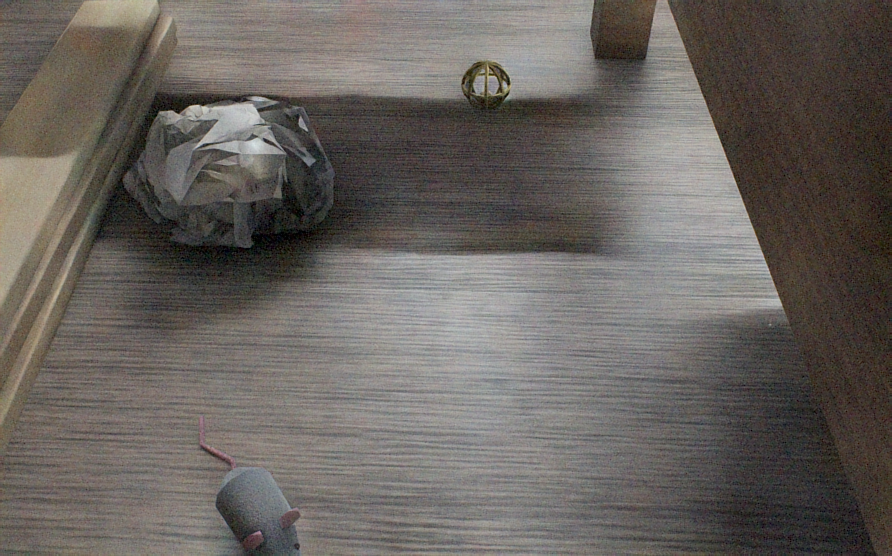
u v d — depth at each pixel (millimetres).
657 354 420
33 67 660
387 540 343
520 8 737
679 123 588
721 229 497
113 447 379
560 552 338
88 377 412
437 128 586
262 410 395
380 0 752
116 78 563
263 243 490
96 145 522
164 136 441
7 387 389
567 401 398
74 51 592
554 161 553
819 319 238
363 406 396
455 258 478
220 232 470
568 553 338
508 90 586
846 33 224
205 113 460
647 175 540
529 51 674
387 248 486
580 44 683
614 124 588
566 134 578
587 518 350
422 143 571
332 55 671
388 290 458
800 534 343
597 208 513
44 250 441
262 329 436
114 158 536
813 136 245
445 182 536
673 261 475
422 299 452
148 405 398
